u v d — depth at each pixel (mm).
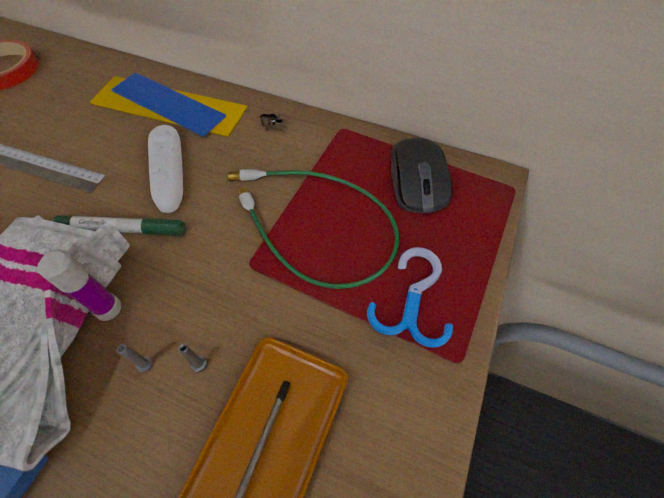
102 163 495
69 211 455
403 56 444
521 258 635
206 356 367
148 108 541
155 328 381
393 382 355
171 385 353
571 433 720
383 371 360
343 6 426
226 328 381
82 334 378
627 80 373
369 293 397
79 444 328
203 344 373
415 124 511
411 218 445
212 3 489
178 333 379
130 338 376
